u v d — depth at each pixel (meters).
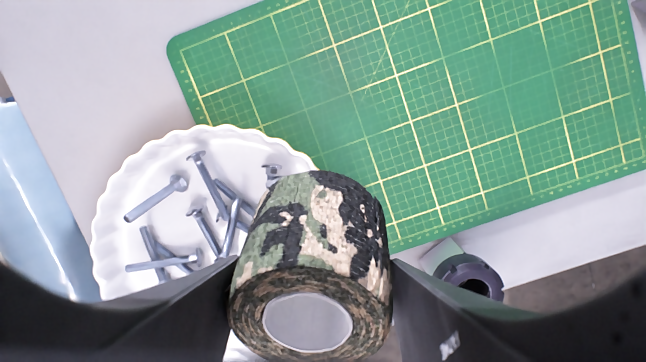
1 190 0.596
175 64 0.400
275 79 0.401
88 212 0.436
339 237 0.117
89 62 0.404
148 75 0.406
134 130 0.417
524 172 0.416
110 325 0.060
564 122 0.405
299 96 0.404
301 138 0.413
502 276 0.443
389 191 0.423
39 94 0.411
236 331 0.125
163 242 0.434
